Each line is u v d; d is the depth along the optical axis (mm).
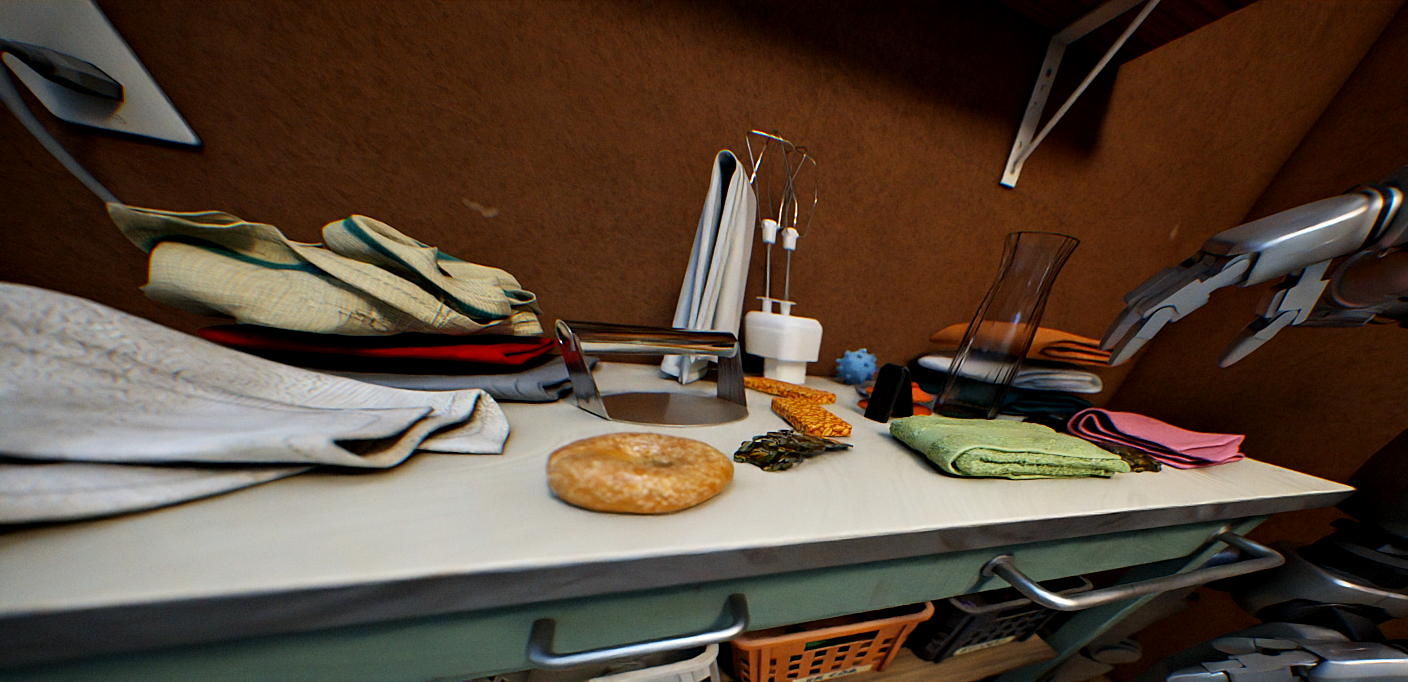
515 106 352
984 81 433
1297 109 554
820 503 208
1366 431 582
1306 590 432
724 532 171
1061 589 623
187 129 309
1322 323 379
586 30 333
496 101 347
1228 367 709
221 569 118
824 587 253
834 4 362
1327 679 295
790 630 610
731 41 361
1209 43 467
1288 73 516
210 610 114
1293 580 445
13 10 259
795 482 230
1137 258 655
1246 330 329
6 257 332
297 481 167
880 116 429
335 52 307
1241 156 580
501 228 407
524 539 149
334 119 329
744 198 331
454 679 216
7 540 118
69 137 301
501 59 332
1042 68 436
